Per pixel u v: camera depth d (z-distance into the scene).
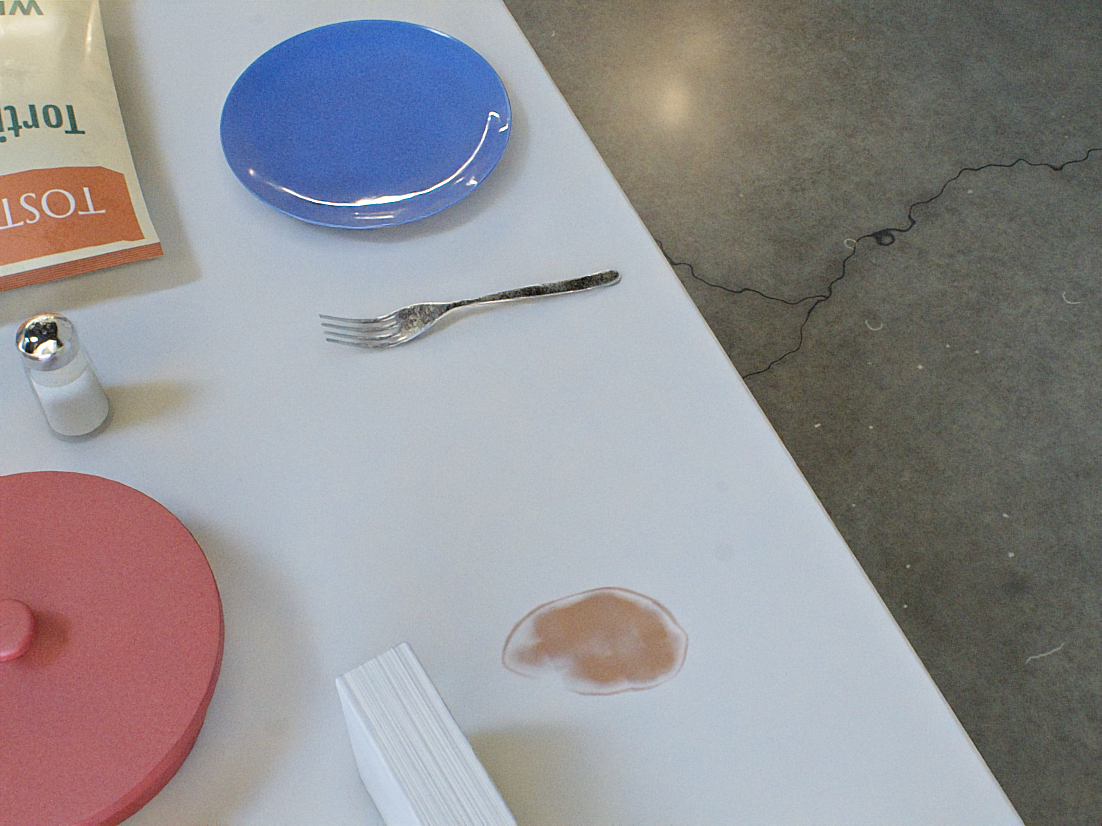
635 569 0.826
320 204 0.962
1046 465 1.754
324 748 0.762
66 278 0.935
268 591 0.813
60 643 0.725
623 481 0.859
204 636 0.729
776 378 1.817
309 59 1.037
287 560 0.824
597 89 2.099
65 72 0.964
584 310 0.930
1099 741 1.557
